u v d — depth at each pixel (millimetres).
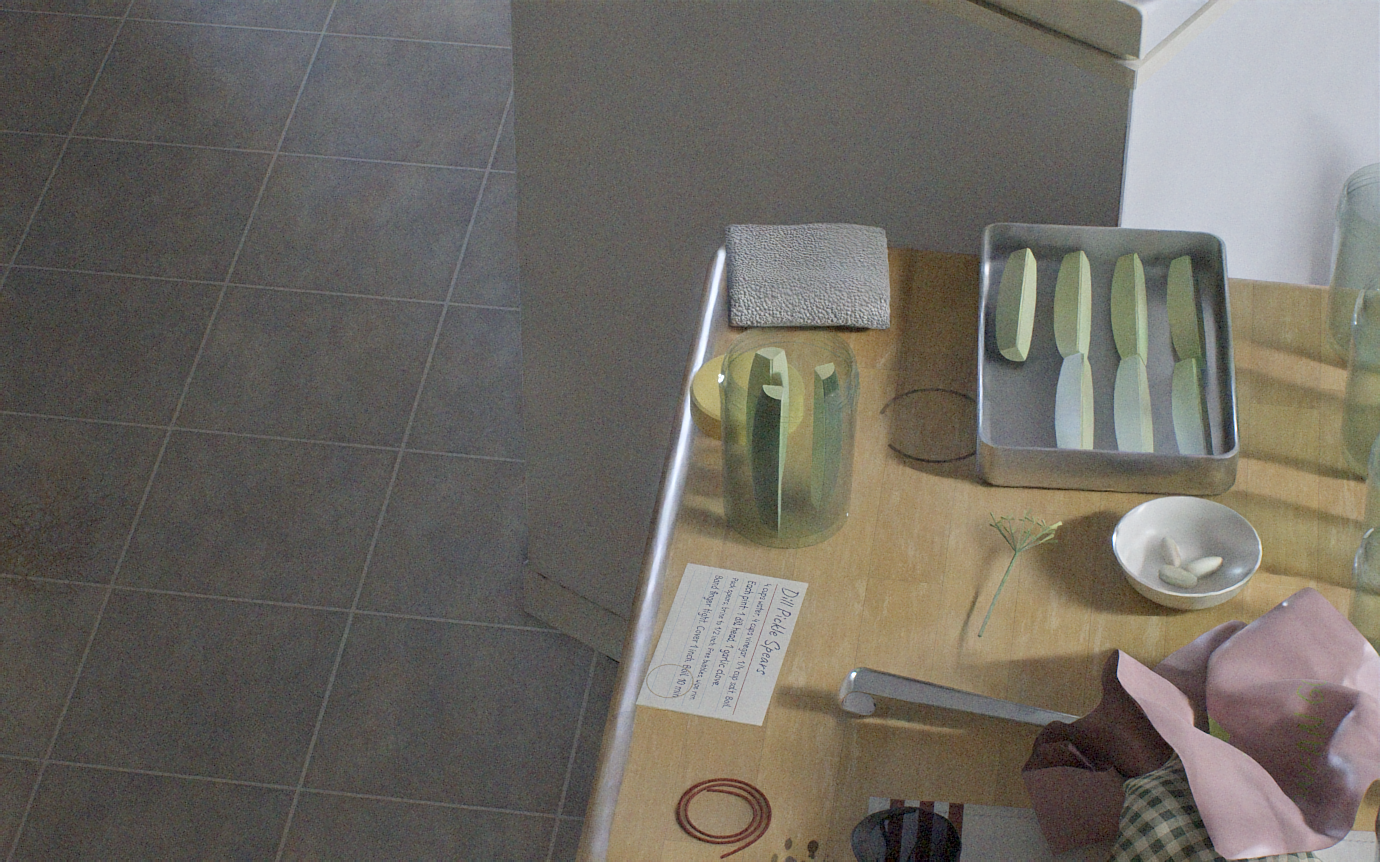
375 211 3823
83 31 4079
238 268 3749
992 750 2150
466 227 3803
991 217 2622
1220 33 2556
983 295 2423
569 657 3314
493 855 3127
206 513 3460
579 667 3304
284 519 3455
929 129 2615
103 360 3634
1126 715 2061
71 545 3425
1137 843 1955
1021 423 2373
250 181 3863
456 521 3454
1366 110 2850
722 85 2724
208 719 3250
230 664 3304
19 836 3138
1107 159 2523
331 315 3690
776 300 2431
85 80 4006
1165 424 2373
